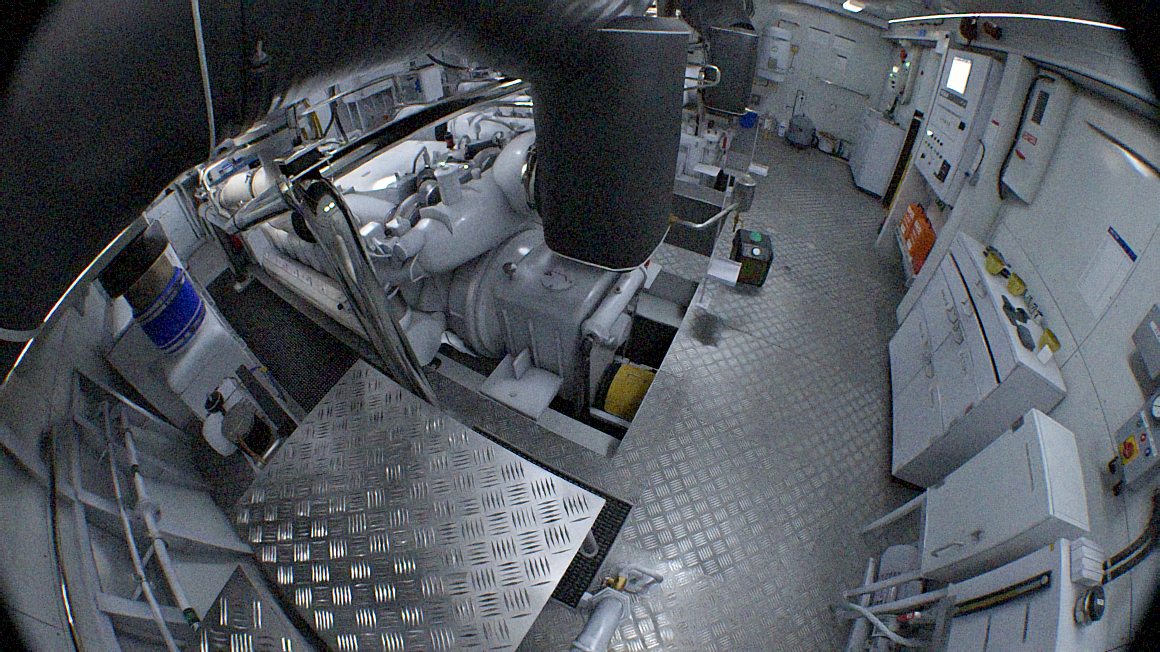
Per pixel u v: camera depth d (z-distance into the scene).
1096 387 0.394
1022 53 0.503
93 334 1.124
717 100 2.769
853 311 2.099
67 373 0.653
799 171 3.599
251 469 1.453
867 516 1.261
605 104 0.862
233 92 0.335
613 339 1.878
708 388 1.768
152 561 0.613
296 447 0.701
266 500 0.608
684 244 2.540
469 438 0.731
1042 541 0.344
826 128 4.313
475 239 1.348
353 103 4.935
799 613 1.050
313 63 0.443
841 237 2.692
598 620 0.579
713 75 2.619
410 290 1.749
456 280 1.865
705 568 1.226
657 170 1.070
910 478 1.251
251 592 0.278
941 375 1.155
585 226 1.197
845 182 3.538
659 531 1.340
